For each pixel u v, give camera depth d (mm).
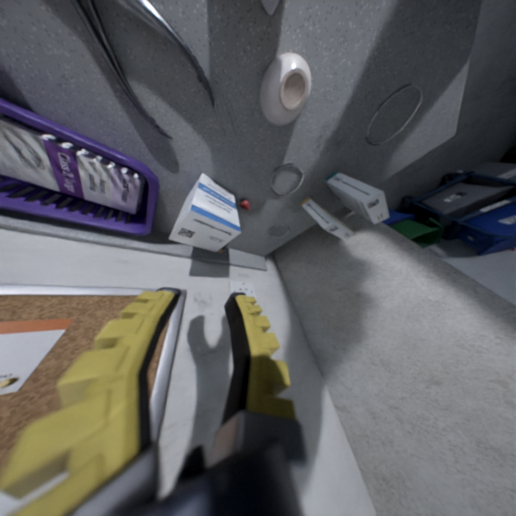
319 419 282
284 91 143
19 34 116
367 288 344
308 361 366
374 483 244
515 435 175
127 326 53
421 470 215
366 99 184
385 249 342
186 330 252
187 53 128
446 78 177
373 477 247
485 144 1027
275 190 291
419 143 247
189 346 238
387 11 130
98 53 128
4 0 104
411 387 247
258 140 207
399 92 182
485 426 190
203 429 186
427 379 237
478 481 183
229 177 252
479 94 756
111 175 199
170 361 201
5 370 133
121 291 223
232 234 185
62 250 226
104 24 117
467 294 234
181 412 185
